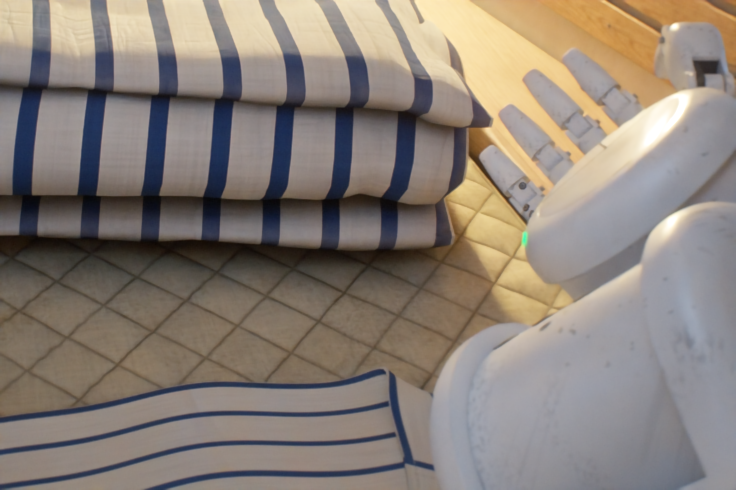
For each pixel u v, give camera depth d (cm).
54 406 91.0
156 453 87.0
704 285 28.9
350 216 106.1
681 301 28.7
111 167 98.5
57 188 99.5
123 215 104.5
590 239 35.7
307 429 90.2
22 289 102.3
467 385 34.9
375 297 105.2
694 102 36.7
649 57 136.0
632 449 29.8
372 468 87.3
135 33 103.1
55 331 98.6
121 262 106.7
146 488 84.1
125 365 95.7
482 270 109.9
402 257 110.6
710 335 28.1
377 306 104.4
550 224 37.3
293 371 96.3
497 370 34.2
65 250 107.4
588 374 31.0
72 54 99.8
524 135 61.1
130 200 105.1
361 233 105.8
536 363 32.8
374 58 101.4
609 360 30.5
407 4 116.3
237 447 88.1
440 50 110.5
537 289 108.0
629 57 138.6
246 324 101.0
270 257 109.2
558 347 32.3
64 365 94.7
